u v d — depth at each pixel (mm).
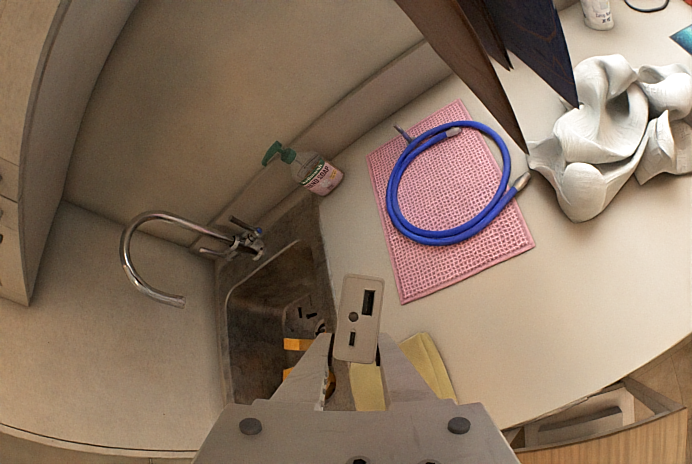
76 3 112
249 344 818
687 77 201
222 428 66
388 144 614
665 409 310
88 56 241
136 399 530
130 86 423
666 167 248
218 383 745
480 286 422
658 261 267
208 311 842
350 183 651
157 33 363
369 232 579
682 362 645
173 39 386
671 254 255
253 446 61
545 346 339
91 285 561
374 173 613
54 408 340
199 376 710
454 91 554
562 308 340
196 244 852
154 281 733
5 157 153
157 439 515
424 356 429
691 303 220
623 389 700
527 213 407
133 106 460
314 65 521
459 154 504
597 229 335
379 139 640
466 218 464
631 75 263
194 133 570
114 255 653
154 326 672
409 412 78
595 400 753
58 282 479
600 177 303
